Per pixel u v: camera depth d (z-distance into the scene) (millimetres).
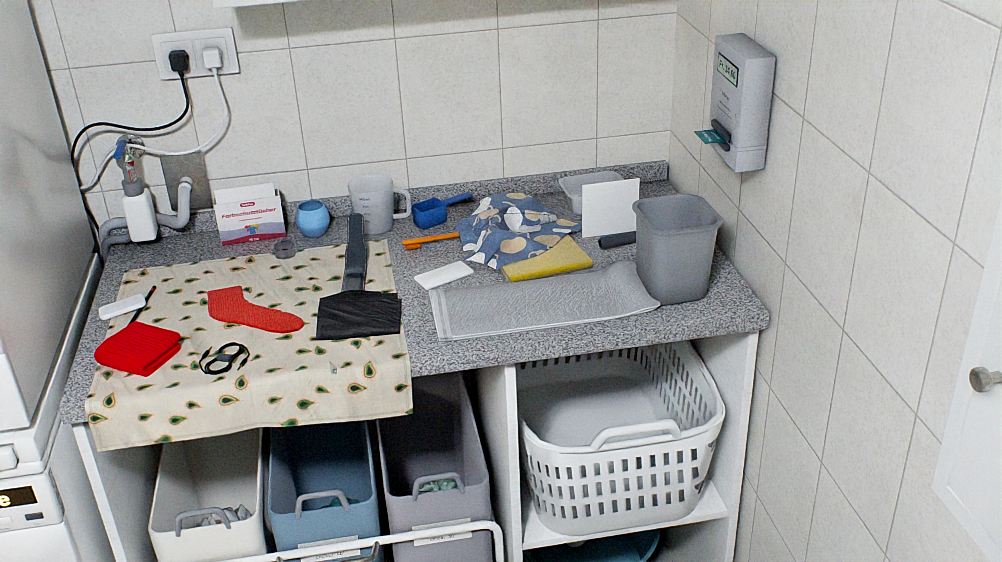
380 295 1768
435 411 2260
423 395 2233
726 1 1726
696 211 1733
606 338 1645
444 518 1871
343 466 2292
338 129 1984
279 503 1952
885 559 1407
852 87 1336
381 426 2239
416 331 1673
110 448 1574
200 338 1679
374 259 1888
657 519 1921
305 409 1601
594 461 1789
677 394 2076
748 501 1922
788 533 1745
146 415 1554
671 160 2128
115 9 1798
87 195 1962
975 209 1103
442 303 1710
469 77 1977
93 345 1676
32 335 1538
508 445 1764
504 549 2047
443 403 2253
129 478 1829
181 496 2071
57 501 1558
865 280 1366
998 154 1053
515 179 2076
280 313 1728
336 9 1866
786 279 1622
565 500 1843
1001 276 1073
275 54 1888
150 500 1967
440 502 1849
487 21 1927
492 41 1948
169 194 1970
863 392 1411
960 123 1111
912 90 1197
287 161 1999
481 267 1847
